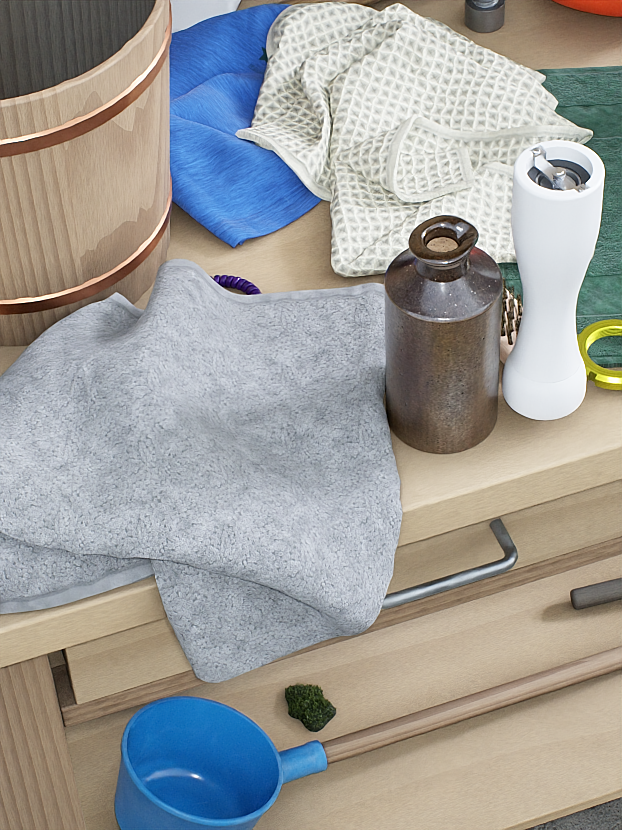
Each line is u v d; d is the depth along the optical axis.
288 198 1.470
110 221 1.334
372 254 1.403
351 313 1.366
